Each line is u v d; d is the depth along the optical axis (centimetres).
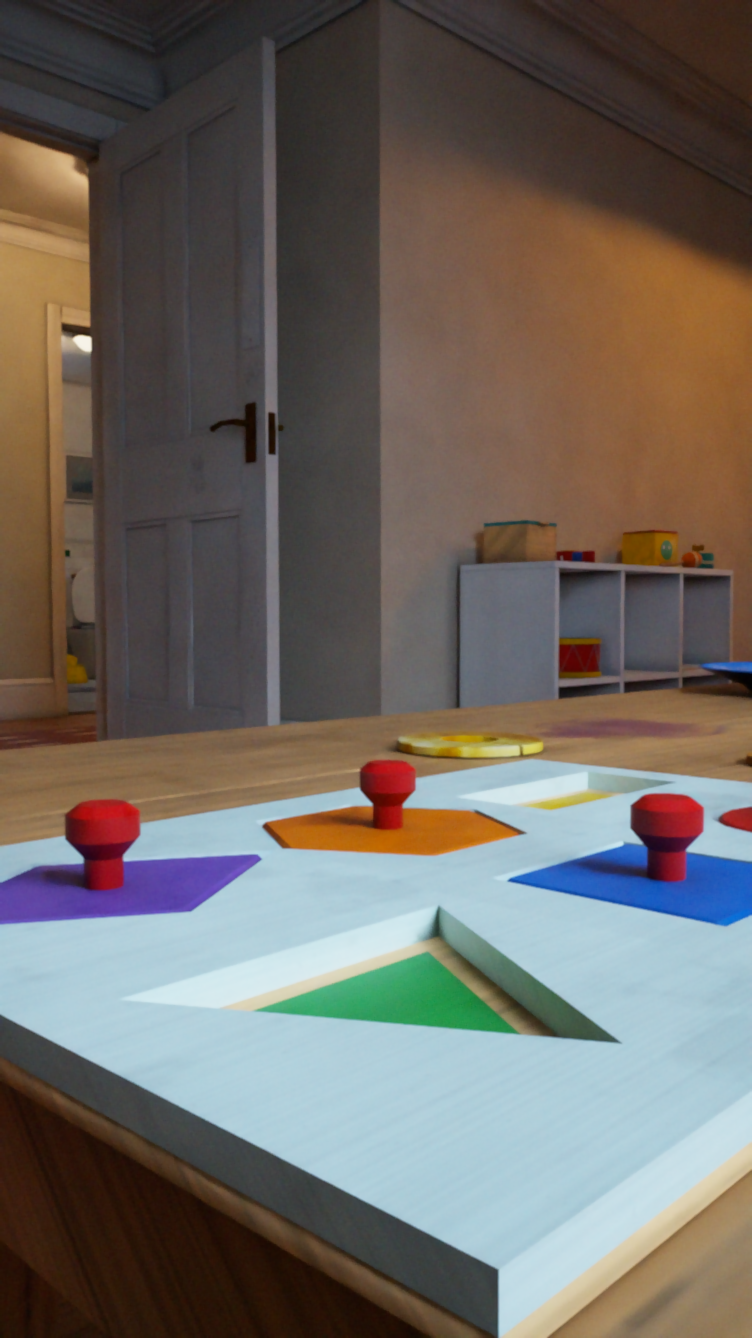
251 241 287.6
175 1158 12.5
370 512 301.2
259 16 320.5
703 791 34.2
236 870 23.8
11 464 543.9
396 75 296.9
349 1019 16.6
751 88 378.2
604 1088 12.8
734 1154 12.4
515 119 332.4
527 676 301.4
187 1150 12.3
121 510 343.1
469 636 315.9
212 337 304.2
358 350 302.2
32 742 443.4
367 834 27.6
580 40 339.8
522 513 341.1
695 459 412.2
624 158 373.2
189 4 322.7
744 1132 12.6
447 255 313.4
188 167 310.0
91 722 530.9
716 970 17.0
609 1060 13.6
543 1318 9.8
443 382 314.0
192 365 312.0
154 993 16.3
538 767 39.6
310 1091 12.7
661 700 82.9
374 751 52.5
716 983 16.4
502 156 328.8
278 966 18.0
